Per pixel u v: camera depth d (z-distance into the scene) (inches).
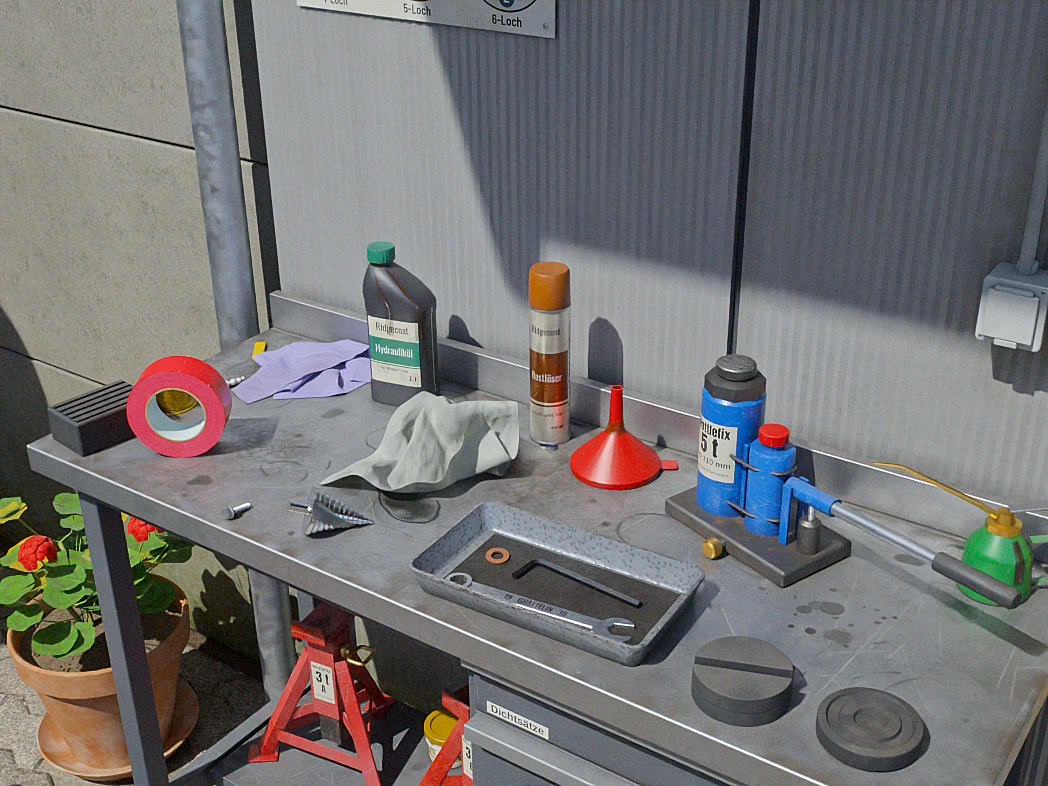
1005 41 53.31
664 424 68.90
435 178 73.68
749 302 64.92
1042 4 51.98
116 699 90.44
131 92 87.59
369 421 72.40
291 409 73.79
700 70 61.67
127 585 75.43
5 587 87.12
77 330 102.18
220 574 103.78
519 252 72.19
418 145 73.40
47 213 98.48
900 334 60.97
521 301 73.42
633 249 67.75
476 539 61.41
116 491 66.80
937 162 56.86
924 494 61.60
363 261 79.44
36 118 94.78
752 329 65.50
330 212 79.49
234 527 62.74
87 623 89.05
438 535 61.95
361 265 79.65
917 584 58.00
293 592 98.97
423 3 69.19
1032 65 53.08
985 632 54.86
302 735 88.63
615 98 64.90
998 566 55.74
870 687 51.75
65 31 89.11
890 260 59.78
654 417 69.11
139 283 95.22
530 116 68.23
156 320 95.75
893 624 55.41
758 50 59.61
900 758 47.28
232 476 67.11
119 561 74.44
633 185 66.22
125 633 76.25
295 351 79.49
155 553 93.76
